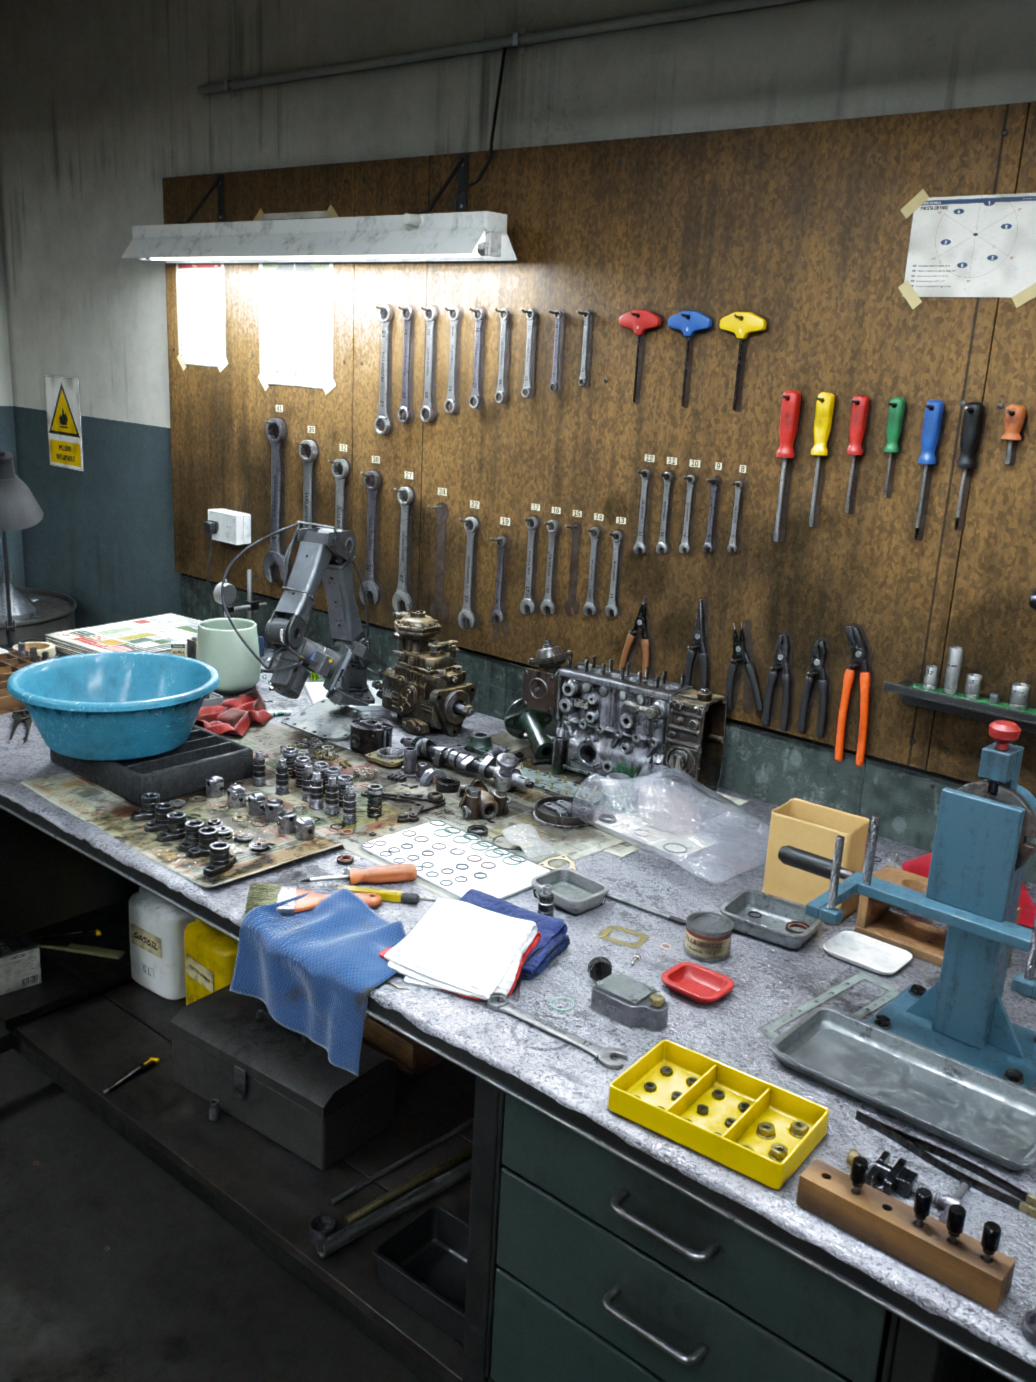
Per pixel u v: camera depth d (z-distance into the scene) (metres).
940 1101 1.386
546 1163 1.443
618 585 2.426
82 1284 2.235
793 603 2.176
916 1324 1.107
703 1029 1.510
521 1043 1.458
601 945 1.710
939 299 1.913
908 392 1.972
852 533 2.078
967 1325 1.075
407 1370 2.084
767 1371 1.275
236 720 2.539
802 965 1.684
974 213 1.855
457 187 2.519
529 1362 1.529
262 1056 2.351
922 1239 1.118
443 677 2.549
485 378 2.561
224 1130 2.370
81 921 3.173
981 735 1.992
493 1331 1.565
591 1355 1.450
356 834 2.048
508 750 2.475
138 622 3.310
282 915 1.739
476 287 2.533
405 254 2.417
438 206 2.562
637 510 2.364
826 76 2.004
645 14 2.180
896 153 1.918
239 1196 2.191
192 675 2.376
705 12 2.104
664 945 1.720
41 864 2.688
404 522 2.779
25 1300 2.193
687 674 2.335
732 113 2.124
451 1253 2.075
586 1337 1.451
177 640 3.139
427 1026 1.495
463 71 2.498
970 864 1.385
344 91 2.730
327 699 2.705
